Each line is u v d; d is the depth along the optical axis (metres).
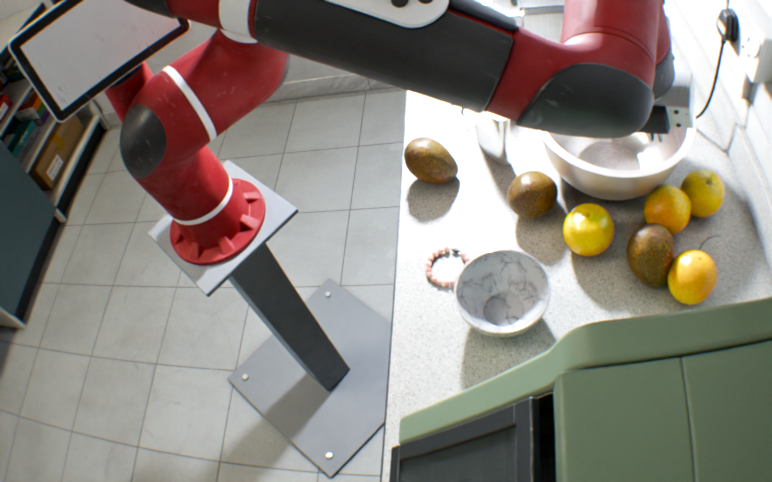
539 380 0.381
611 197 0.800
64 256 2.256
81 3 0.660
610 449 0.290
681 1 1.029
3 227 1.954
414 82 0.401
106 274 2.136
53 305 2.079
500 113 0.414
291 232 2.094
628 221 0.828
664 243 0.699
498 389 0.420
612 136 0.413
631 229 0.817
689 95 0.533
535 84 0.380
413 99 1.109
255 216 1.053
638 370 0.319
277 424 1.589
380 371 1.651
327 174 2.251
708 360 0.308
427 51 0.379
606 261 0.792
